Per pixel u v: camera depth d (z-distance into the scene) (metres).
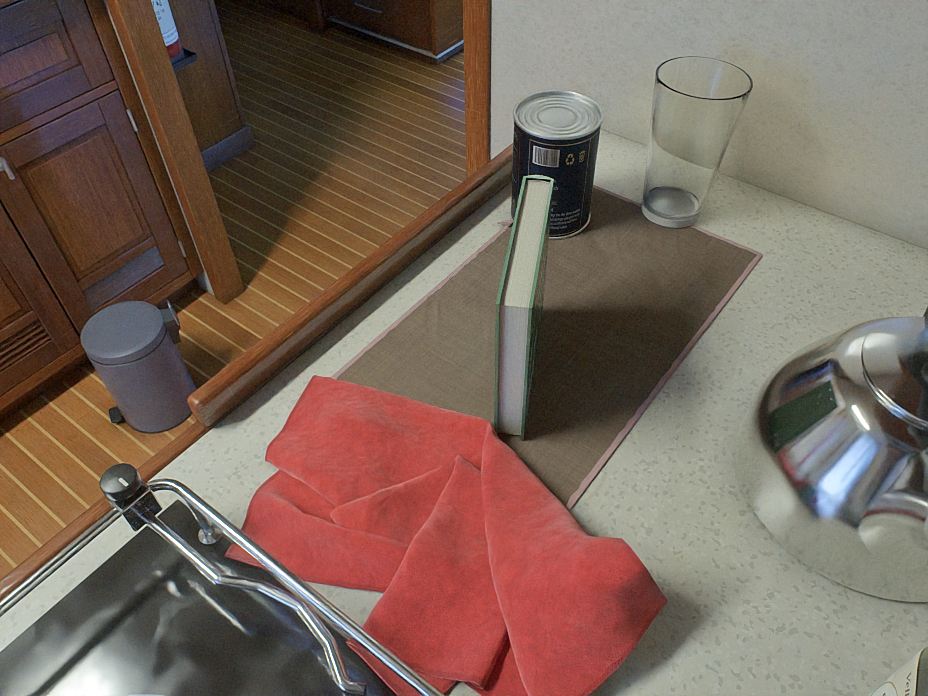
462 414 0.610
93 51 1.474
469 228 0.787
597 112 0.716
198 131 2.331
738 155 0.821
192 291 2.044
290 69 2.867
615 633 0.463
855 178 0.757
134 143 1.636
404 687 0.469
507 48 0.925
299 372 0.657
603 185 0.835
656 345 0.671
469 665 0.476
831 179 0.773
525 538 0.513
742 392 0.635
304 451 0.583
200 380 1.831
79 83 1.480
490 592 0.507
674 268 0.738
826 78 0.715
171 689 0.474
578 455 0.593
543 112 0.718
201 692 0.472
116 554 0.536
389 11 2.783
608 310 0.701
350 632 0.441
